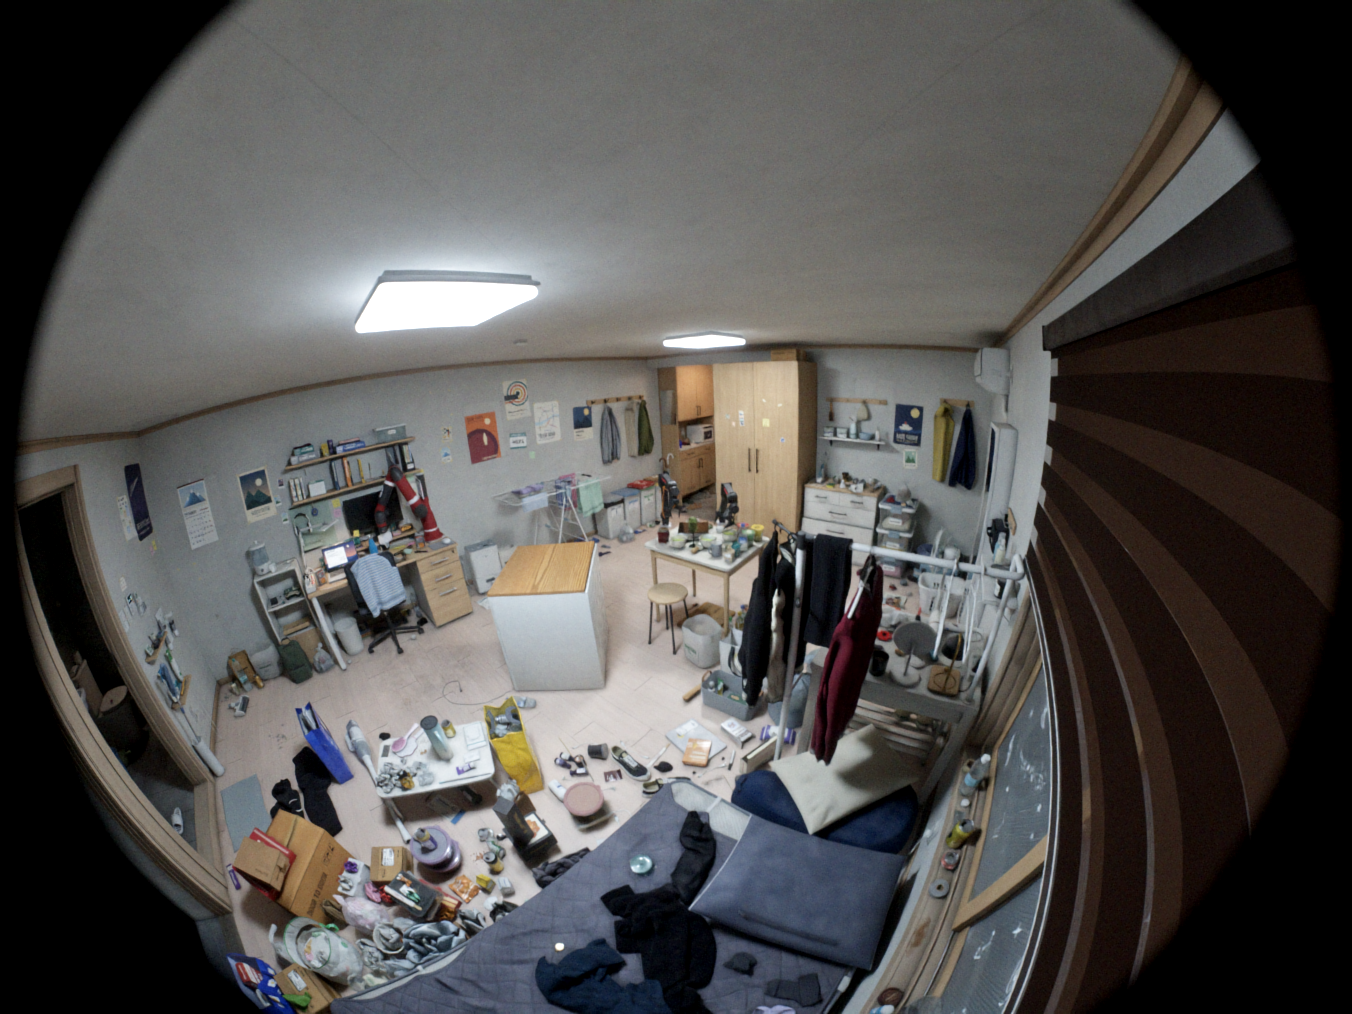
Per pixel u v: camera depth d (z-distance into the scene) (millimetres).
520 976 570
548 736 2047
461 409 3605
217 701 1466
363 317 899
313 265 541
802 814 1264
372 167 326
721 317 2216
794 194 615
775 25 197
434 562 2973
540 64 240
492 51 200
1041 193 375
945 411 3348
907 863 1089
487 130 341
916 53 191
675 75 288
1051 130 213
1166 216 159
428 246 675
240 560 1964
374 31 106
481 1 126
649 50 242
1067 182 305
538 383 4280
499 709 1820
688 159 496
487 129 338
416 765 1433
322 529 2305
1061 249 556
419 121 274
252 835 585
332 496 2673
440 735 1485
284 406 2206
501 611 2242
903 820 1167
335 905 598
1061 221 435
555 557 2717
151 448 1161
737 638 2651
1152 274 198
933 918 556
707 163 510
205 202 160
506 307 1166
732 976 629
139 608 766
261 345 905
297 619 2397
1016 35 98
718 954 721
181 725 799
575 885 989
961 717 1200
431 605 3005
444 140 332
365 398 2808
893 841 1091
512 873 1161
